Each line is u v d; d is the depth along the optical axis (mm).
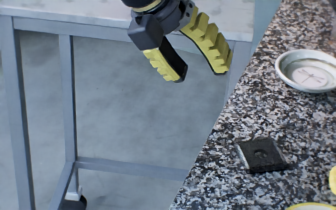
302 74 929
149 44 614
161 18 620
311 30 1043
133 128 2177
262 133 836
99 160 1745
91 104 2268
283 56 938
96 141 2117
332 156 808
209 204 735
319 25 1056
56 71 2411
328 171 787
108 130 2163
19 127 1226
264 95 900
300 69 939
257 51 987
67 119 1656
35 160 2034
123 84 2368
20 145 1252
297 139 830
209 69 2469
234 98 892
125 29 1076
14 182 1955
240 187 758
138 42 616
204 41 645
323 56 946
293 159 800
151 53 679
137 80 2392
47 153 2061
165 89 2357
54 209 1601
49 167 2012
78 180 1808
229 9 1107
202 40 646
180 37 1071
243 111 870
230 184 761
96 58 2490
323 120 863
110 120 2204
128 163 1742
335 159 804
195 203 735
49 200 1905
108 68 2442
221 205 734
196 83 2395
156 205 1909
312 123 857
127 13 1080
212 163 788
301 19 1068
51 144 2096
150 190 1956
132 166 1733
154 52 677
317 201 746
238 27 1062
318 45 1008
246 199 743
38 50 2514
